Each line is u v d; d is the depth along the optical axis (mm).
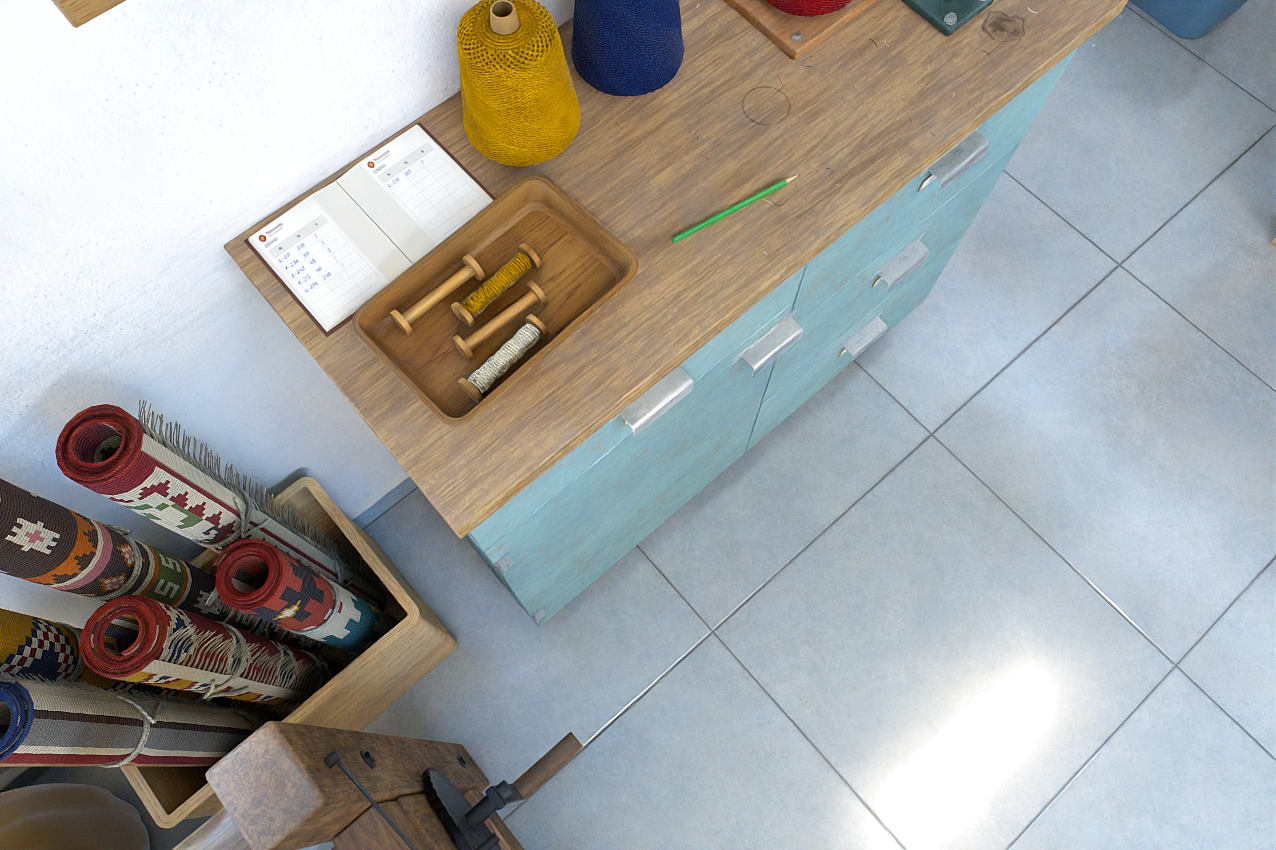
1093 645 1622
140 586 1041
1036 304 1874
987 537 1695
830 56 1031
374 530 1705
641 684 1601
